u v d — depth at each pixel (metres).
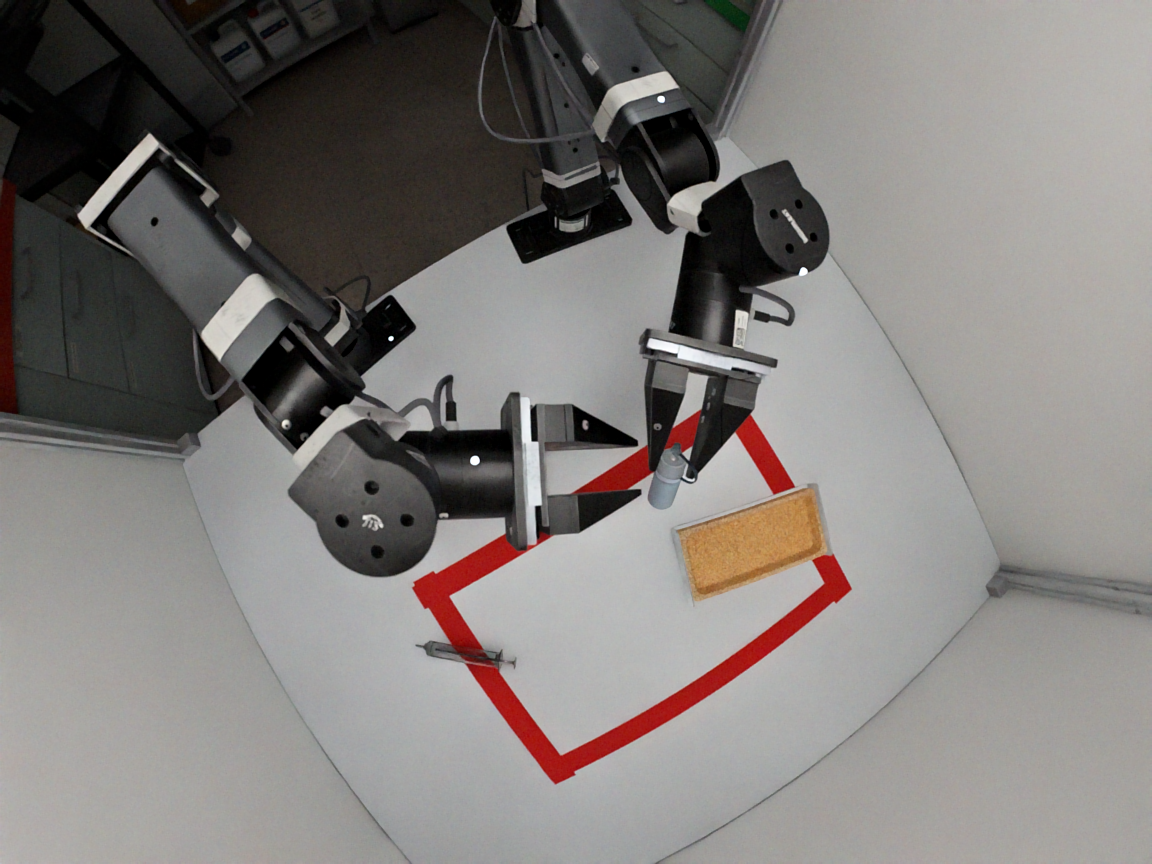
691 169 0.294
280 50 1.521
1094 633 0.336
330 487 0.186
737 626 0.553
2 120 0.929
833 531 0.572
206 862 0.260
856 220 0.554
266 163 1.613
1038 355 0.370
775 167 0.225
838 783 0.444
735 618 0.555
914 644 0.534
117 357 0.896
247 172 1.610
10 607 0.239
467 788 0.513
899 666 0.529
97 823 0.205
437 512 0.209
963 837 0.267
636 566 0.572
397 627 0.559
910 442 0.592
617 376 0.616
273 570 0.573
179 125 1.543
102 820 0.210
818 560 0.565
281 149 1.625
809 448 0.594
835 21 0.371
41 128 0.941
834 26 0.377
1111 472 0.321
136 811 0.240
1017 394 0.422
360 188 1.561
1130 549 0.317
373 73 1.695
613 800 0.507
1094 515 0.357
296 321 0.249
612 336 0.626
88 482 0.397
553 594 0.567
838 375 0.613
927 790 0.344
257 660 0.528
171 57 1.258
